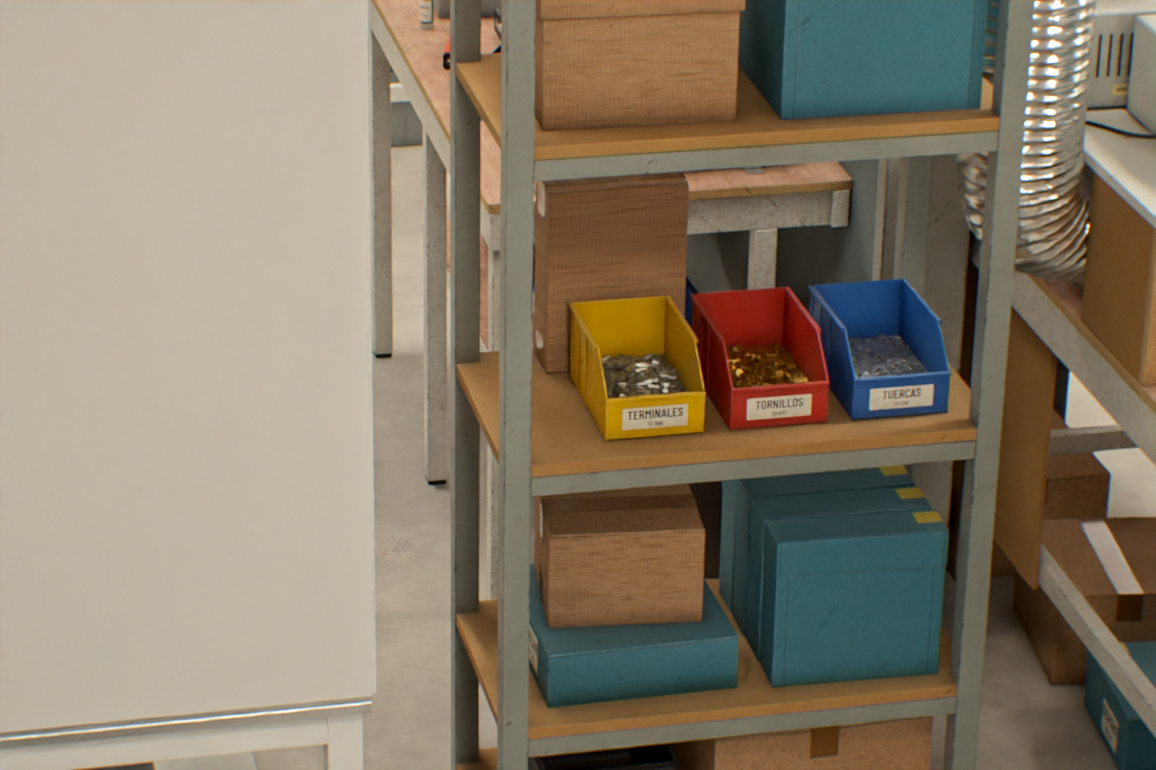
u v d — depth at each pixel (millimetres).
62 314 3703
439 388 6288
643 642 4867
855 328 4980
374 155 6746
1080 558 5730
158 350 3748
